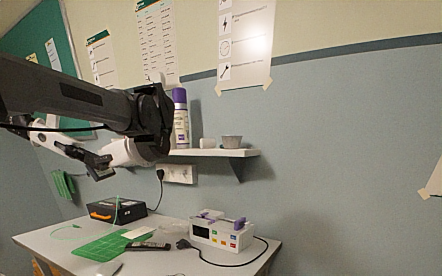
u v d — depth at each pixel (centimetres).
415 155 55.5
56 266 76.2
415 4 42.8
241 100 72.4
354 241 74.9
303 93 62.2
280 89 64.8
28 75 17.3
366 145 60.3
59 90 20.1
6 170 163.1
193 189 103.2
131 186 127.8
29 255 195.0
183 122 79.1
